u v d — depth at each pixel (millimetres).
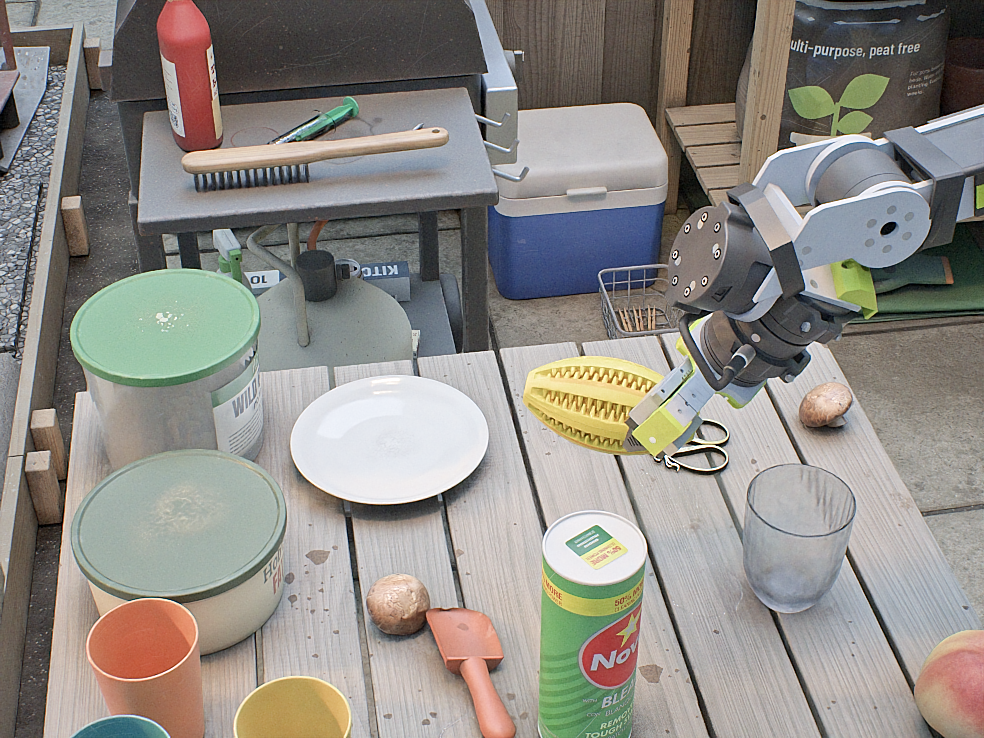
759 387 1004
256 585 1093
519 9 2705
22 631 2055
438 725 1053
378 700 1070
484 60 1659
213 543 1093
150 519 1113
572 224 2629
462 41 1640
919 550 1190
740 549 1192
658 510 1228
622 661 971
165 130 1595
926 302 2657
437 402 1321
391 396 1329
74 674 1089
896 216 886
